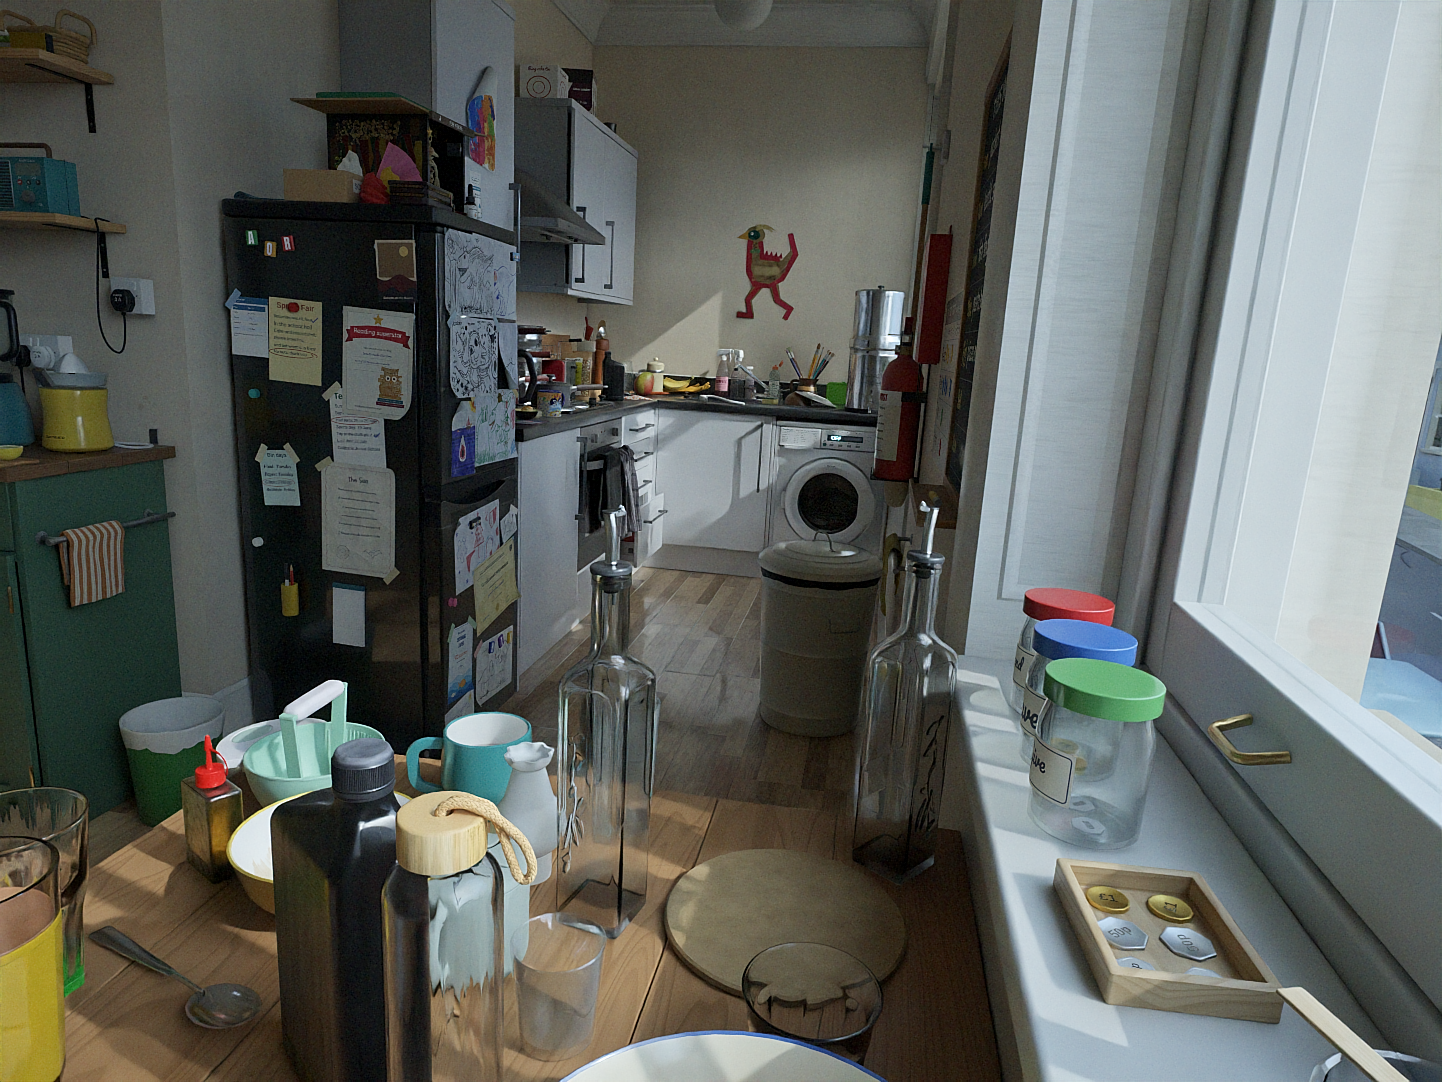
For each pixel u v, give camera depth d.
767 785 2.565
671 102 4.990
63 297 2.302
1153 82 0.795
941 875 0.833
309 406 2.358
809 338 5.125
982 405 0.910
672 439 4.715
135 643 2.282
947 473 1.352
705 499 4.752
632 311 5.264
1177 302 0.785
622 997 0.657
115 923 0.705
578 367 4.325
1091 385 0.854
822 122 4.880
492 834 0.702
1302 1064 0.400
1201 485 0.760
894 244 4.945
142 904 0.730
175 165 2.188
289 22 2.543
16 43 2.007
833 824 0.912
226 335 2.410
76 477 2.068
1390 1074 0.261
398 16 2.725
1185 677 0.735
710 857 0.841
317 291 2.289
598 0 4.674
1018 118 0.848
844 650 2.836
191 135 2.229
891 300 4.398
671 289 5.199
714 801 0.944
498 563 2.754
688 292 5.187
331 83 2.754
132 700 2.289
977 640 0.923
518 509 2.989
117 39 2.138
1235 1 0.719
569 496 3.482
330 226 2.248
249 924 0.713
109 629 2.198
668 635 3.816
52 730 2.066
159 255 2.234
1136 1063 0.396
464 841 0.438
